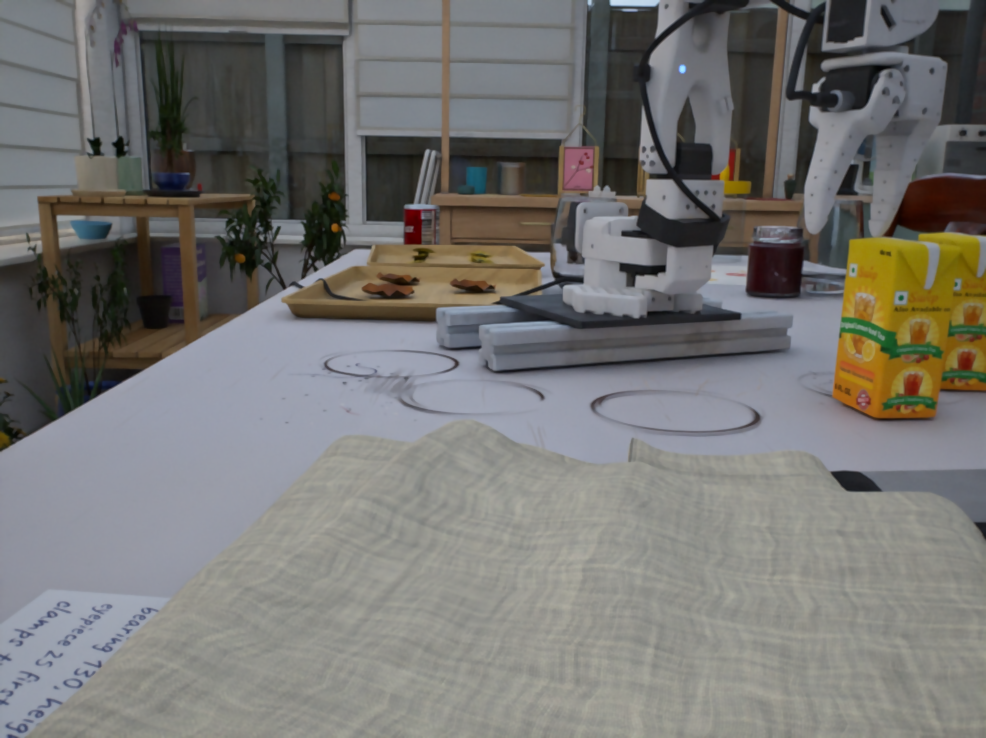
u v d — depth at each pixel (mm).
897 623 235
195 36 4979
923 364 532
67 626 276
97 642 267
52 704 236
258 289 3762
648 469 355
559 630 232
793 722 195
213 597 233
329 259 2676
